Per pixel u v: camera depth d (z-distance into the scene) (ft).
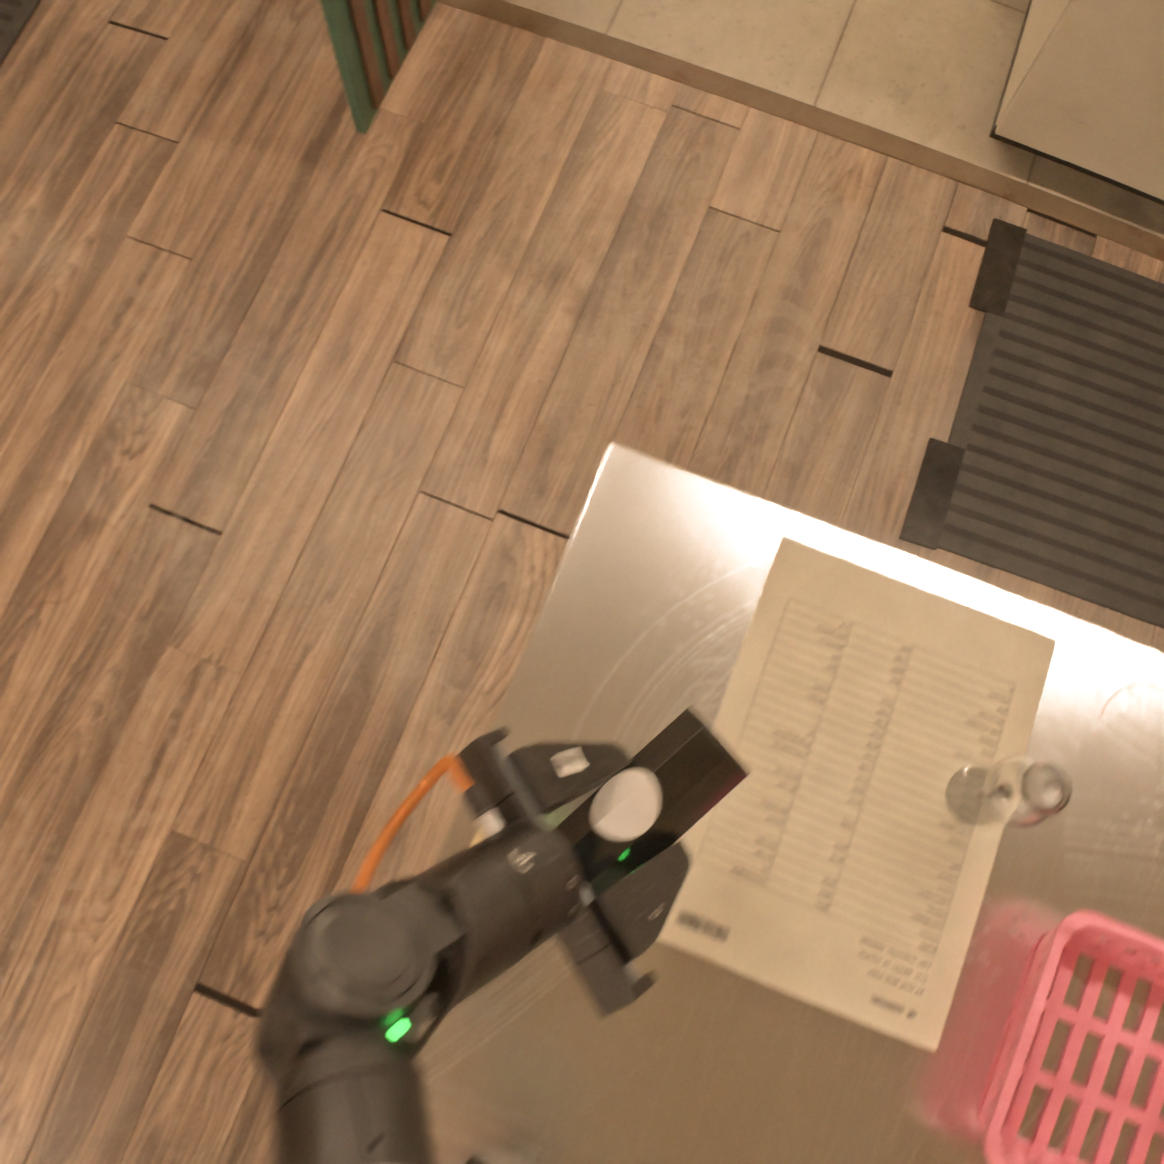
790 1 6.235
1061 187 5.963
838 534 2.511
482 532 5.435
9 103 6.015
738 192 5.920
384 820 5.090
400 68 6.083
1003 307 5.752
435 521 5.446
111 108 6.005
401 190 5.895
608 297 5.758
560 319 5.723
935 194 5.937
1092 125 5.343
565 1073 2.226
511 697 2.410
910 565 2.496
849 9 6.230
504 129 5.994
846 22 6.206
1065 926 2.119
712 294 5.769
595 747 1.933
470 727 5.200
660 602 2.467
